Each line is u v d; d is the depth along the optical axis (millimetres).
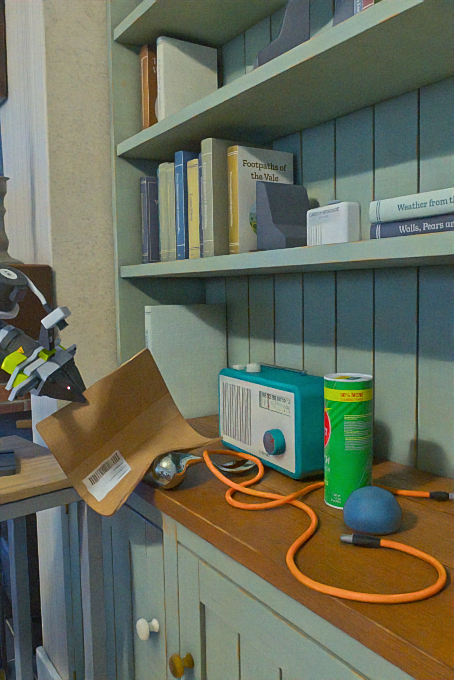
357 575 617
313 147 1146
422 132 932
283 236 1023
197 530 797
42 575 1545
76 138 1339
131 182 1390
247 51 1306
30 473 965
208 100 1023
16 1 1448
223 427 1113
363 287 1057
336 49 774
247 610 726
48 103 1301
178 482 884
